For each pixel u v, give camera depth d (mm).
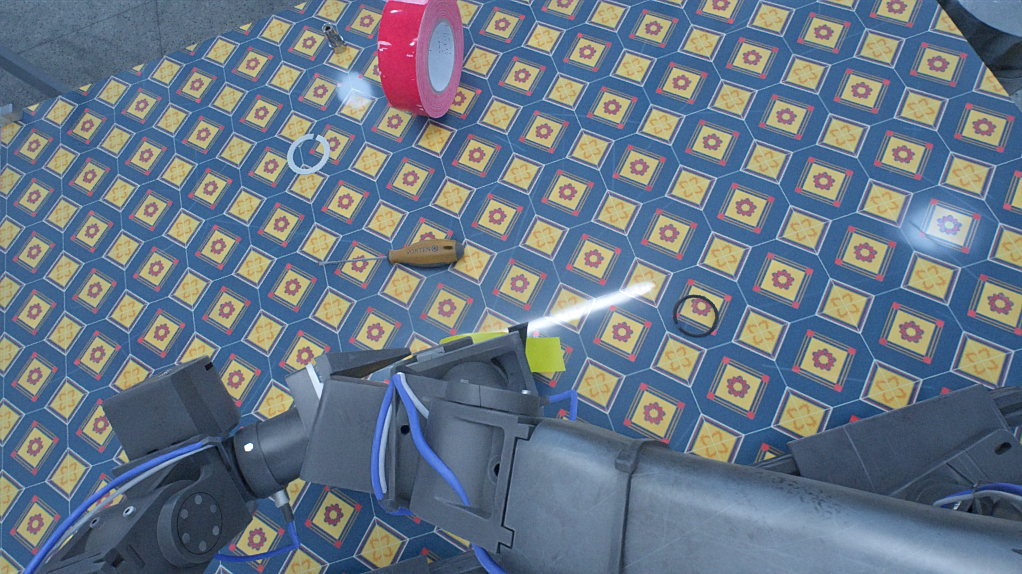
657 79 600
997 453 411
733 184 550
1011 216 499
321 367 387
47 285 651
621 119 593
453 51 597
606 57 620
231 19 1753
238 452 357
